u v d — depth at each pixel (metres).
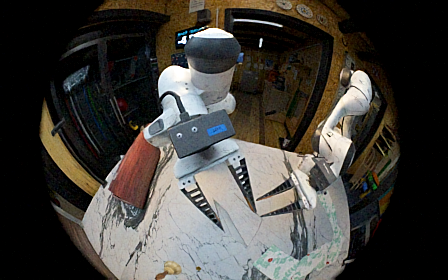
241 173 0.176
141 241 0.217
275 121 2.801
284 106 2.691
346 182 1.035
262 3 0.323
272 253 0.217
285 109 2.777
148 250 0.193
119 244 0.140
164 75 0.179
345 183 1.033
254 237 0.300
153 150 0.490
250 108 3.372
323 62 0.546
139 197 0.322
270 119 2.792
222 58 0.122
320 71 0.654
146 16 0.329
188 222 0.352
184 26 0.703
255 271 0.157
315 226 0.258
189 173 0.162
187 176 0.159
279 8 0.305
